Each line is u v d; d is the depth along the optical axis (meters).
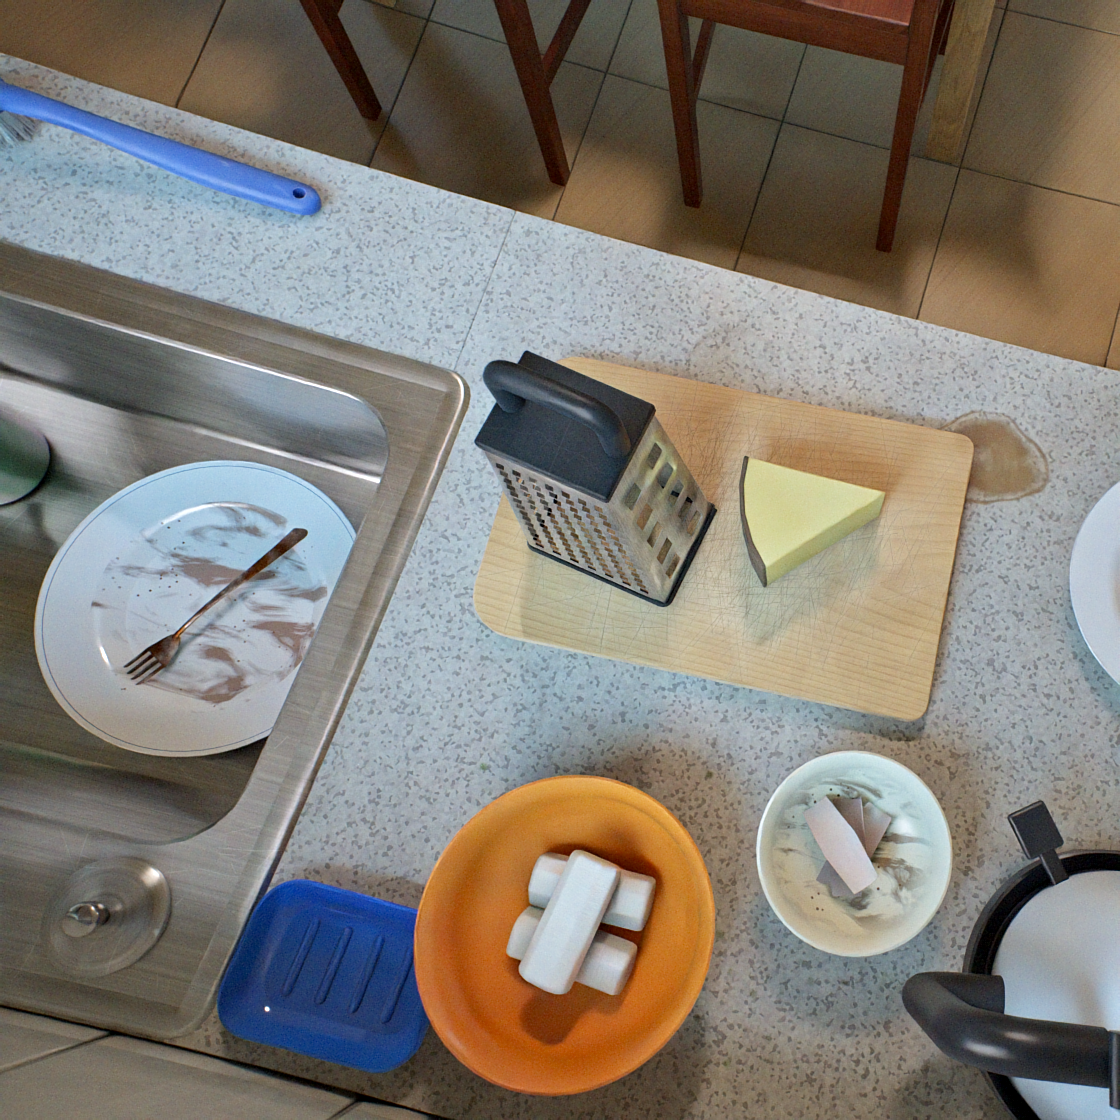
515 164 1.779
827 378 0.731
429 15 1.849
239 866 0.641
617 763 0.661
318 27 1.622
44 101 0.729
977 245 1.752
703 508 0.661
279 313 0.737
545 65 1.598
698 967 0.574
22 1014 0.624
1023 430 0.722
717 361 0.733
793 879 0.629
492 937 0.617
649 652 0.663
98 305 0.733
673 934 0.618
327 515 0.854
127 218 0.752
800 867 0.635
